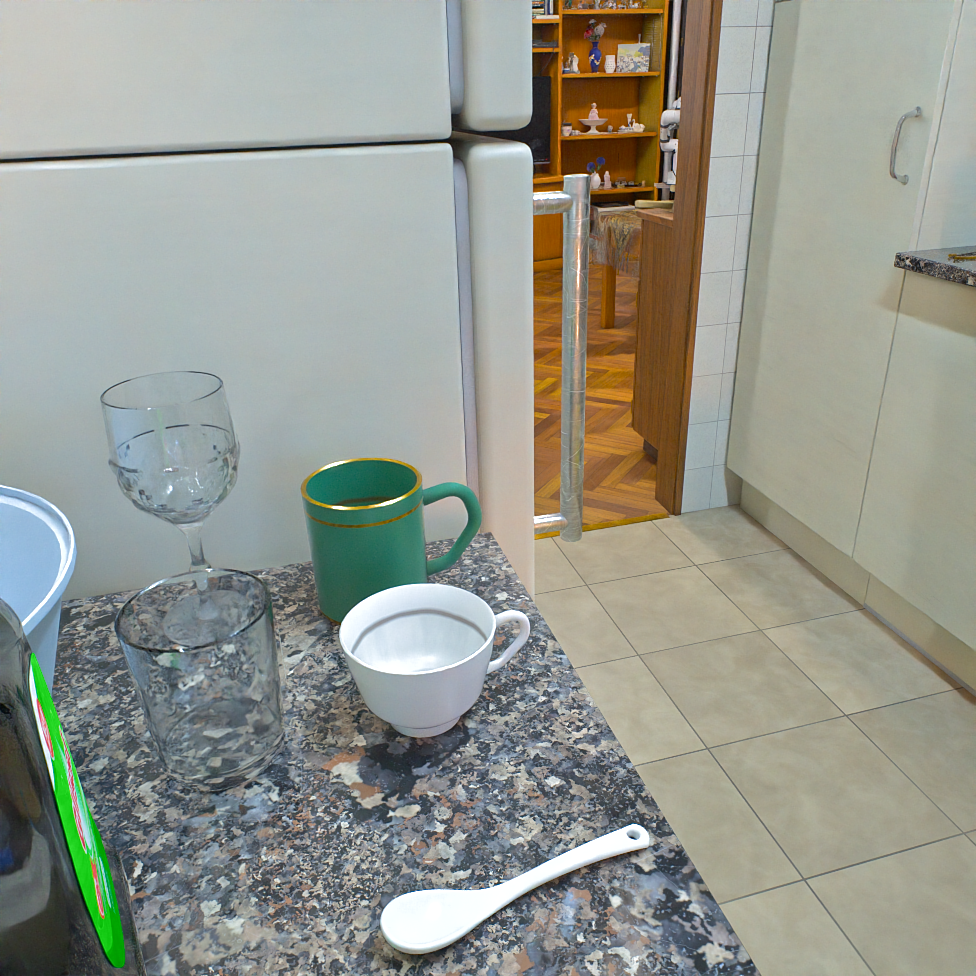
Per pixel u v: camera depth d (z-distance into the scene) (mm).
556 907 378
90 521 653
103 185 561
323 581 569
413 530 561
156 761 468
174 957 362
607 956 356
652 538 2516
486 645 454
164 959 361
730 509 2672
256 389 646
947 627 1805
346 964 356
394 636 513
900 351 1821
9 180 545
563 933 367
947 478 1744
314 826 424
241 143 574
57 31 519
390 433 691
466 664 443
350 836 418
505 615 490
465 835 416
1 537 530
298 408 661
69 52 525
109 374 611
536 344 4430
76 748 479
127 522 661
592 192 6174
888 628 2075
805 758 1687
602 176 6479
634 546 2476
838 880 1430
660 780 1645
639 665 1971
